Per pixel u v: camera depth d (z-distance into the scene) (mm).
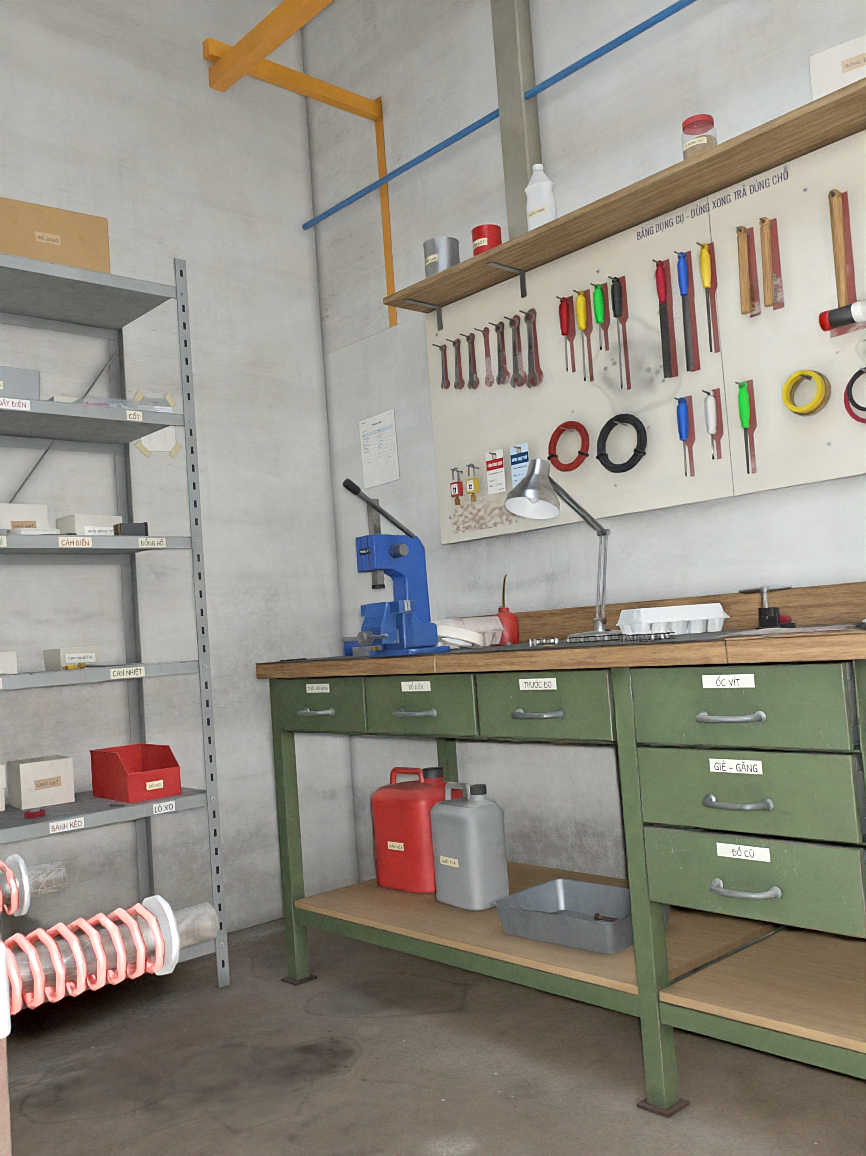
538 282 2930
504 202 3066
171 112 3407
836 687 1612
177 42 3446
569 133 2878
